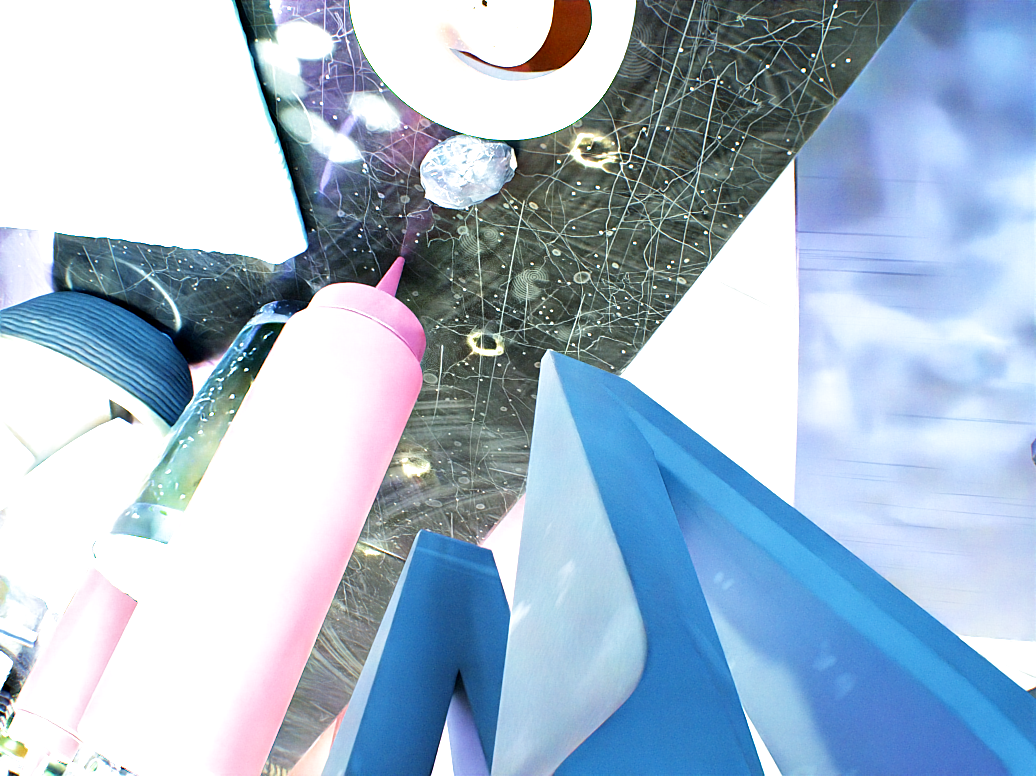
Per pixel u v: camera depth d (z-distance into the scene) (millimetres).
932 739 62
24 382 404
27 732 543
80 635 581
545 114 237
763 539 78
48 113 347
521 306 376
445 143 307
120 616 599
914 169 357
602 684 51
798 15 252
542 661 62
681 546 70
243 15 304
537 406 95
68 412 419
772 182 298
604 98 292
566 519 71
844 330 433
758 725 75
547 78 241
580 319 372
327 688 831
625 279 349
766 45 262
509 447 454
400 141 328
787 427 1517
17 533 398
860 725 67
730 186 304
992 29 303
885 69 329
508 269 362
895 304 412
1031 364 413
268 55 314
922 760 63
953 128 338
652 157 304
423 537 122
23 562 672
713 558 81
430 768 103
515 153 319
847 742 68
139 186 363
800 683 72
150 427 422
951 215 367
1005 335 405
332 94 320
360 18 226
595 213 329
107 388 412
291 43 308
